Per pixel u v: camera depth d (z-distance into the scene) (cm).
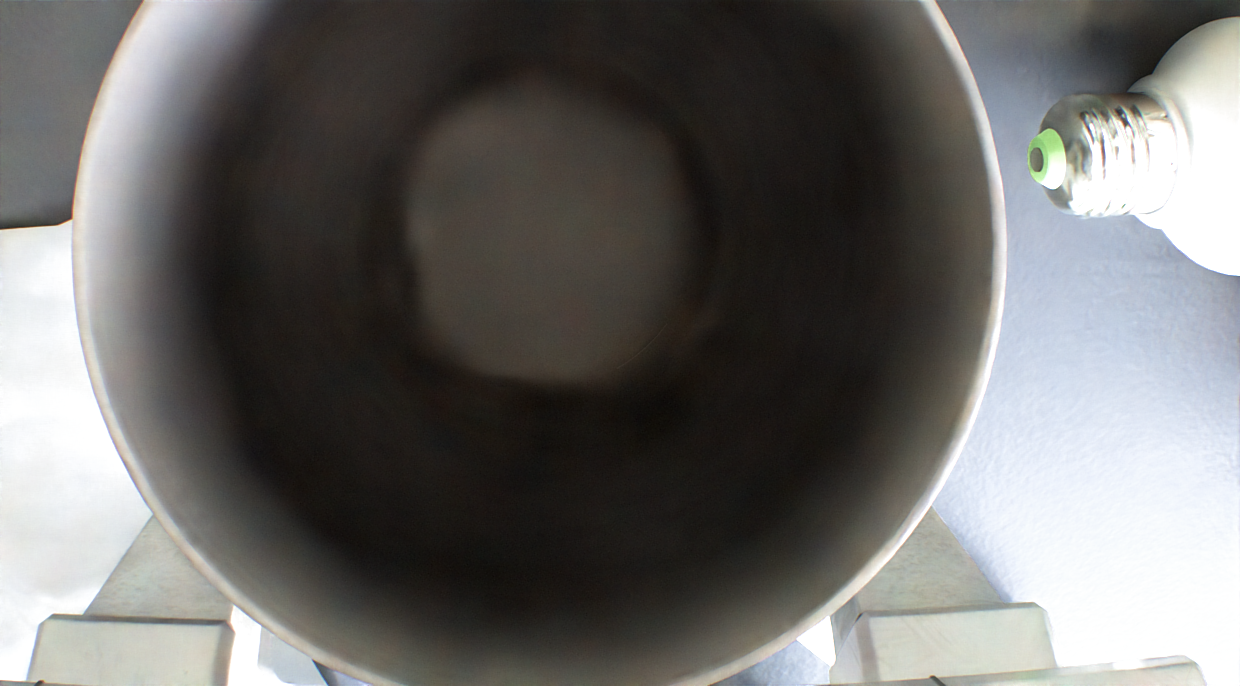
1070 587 32.9
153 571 12.0
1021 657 11.7
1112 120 20.4
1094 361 28.4
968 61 23.8
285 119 12.7
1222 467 30.9
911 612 12.1
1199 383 29.1
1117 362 28.5
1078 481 30.6
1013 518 31.1
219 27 9.1
